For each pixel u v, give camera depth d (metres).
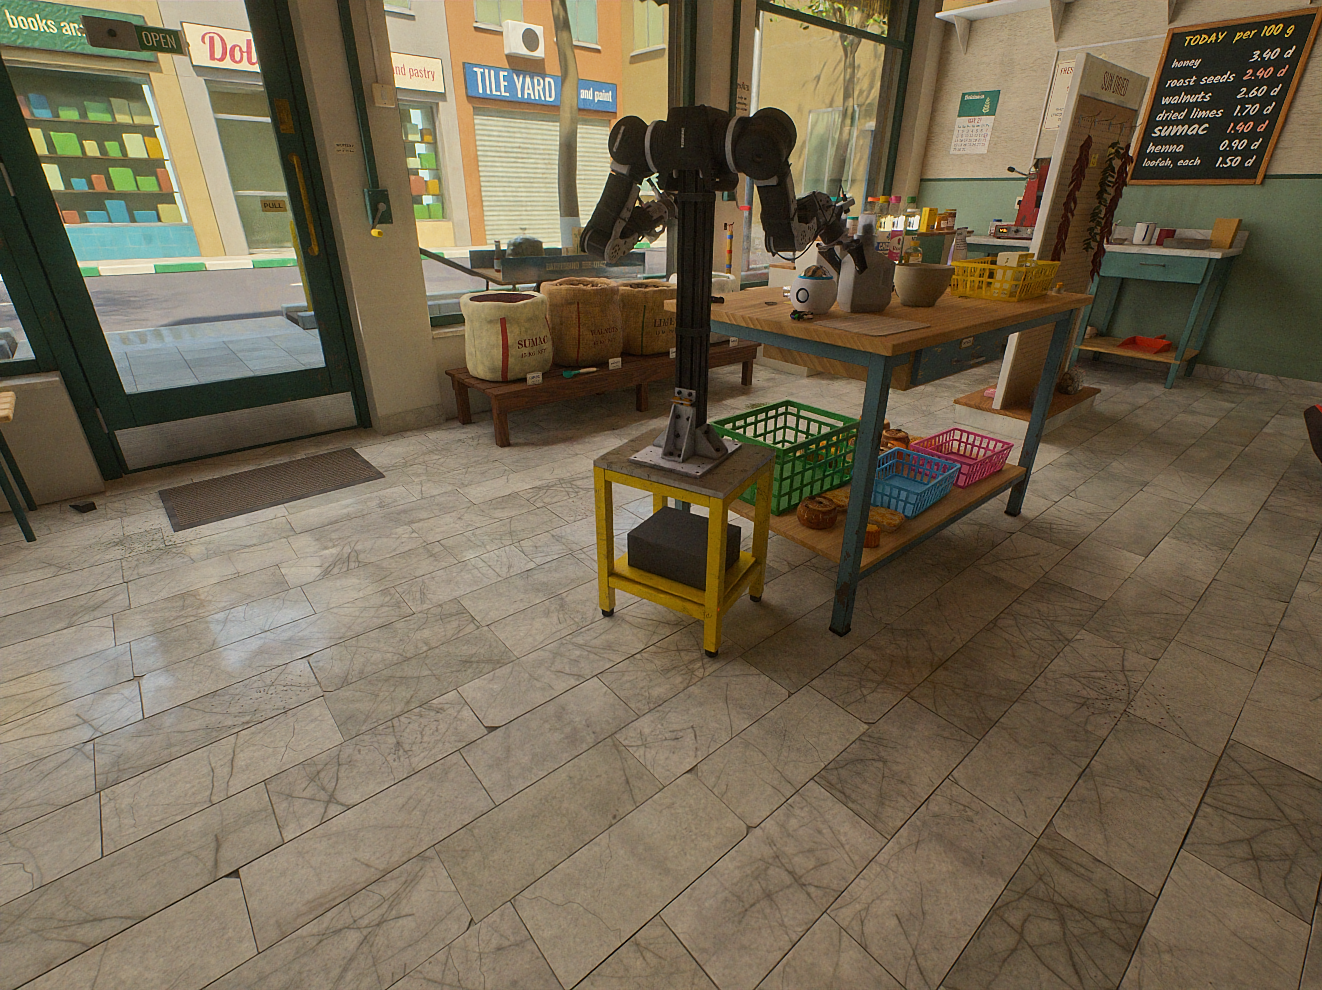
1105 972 0.962
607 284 3.292
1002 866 1.114
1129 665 1.600
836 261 1.673
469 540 2.138
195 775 1.268
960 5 4.497
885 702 1.473
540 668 1.565
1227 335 4.088
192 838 1.144
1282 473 2.750
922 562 2.042
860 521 1.542
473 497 2.441
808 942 0.996
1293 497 2.528
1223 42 3.740
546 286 3.102
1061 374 3.607
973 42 4.735
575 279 3.348
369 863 1.106
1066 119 2.615
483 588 1.879
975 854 1.134
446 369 3.189
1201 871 1.110
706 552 1.594
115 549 2.058
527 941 0.993
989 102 4.758
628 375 3.246
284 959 0.966
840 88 11.056
